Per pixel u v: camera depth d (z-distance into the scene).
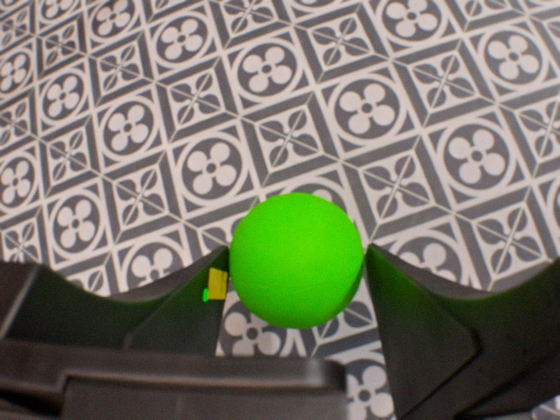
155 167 0.262
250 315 0.231
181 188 0.255
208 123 0.261
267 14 0.271
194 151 0.259
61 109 0.289
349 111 0.245
